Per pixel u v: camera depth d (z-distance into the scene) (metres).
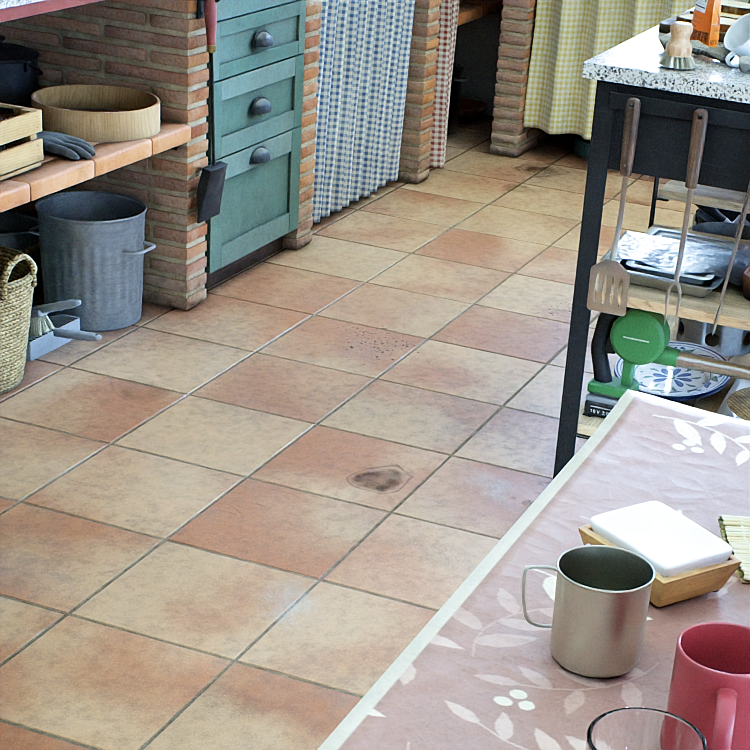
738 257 3.481
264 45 4.319
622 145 3.127
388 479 3.485
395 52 5.266
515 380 4.060
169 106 4.104
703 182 3.141
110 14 4.061
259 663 2.787
